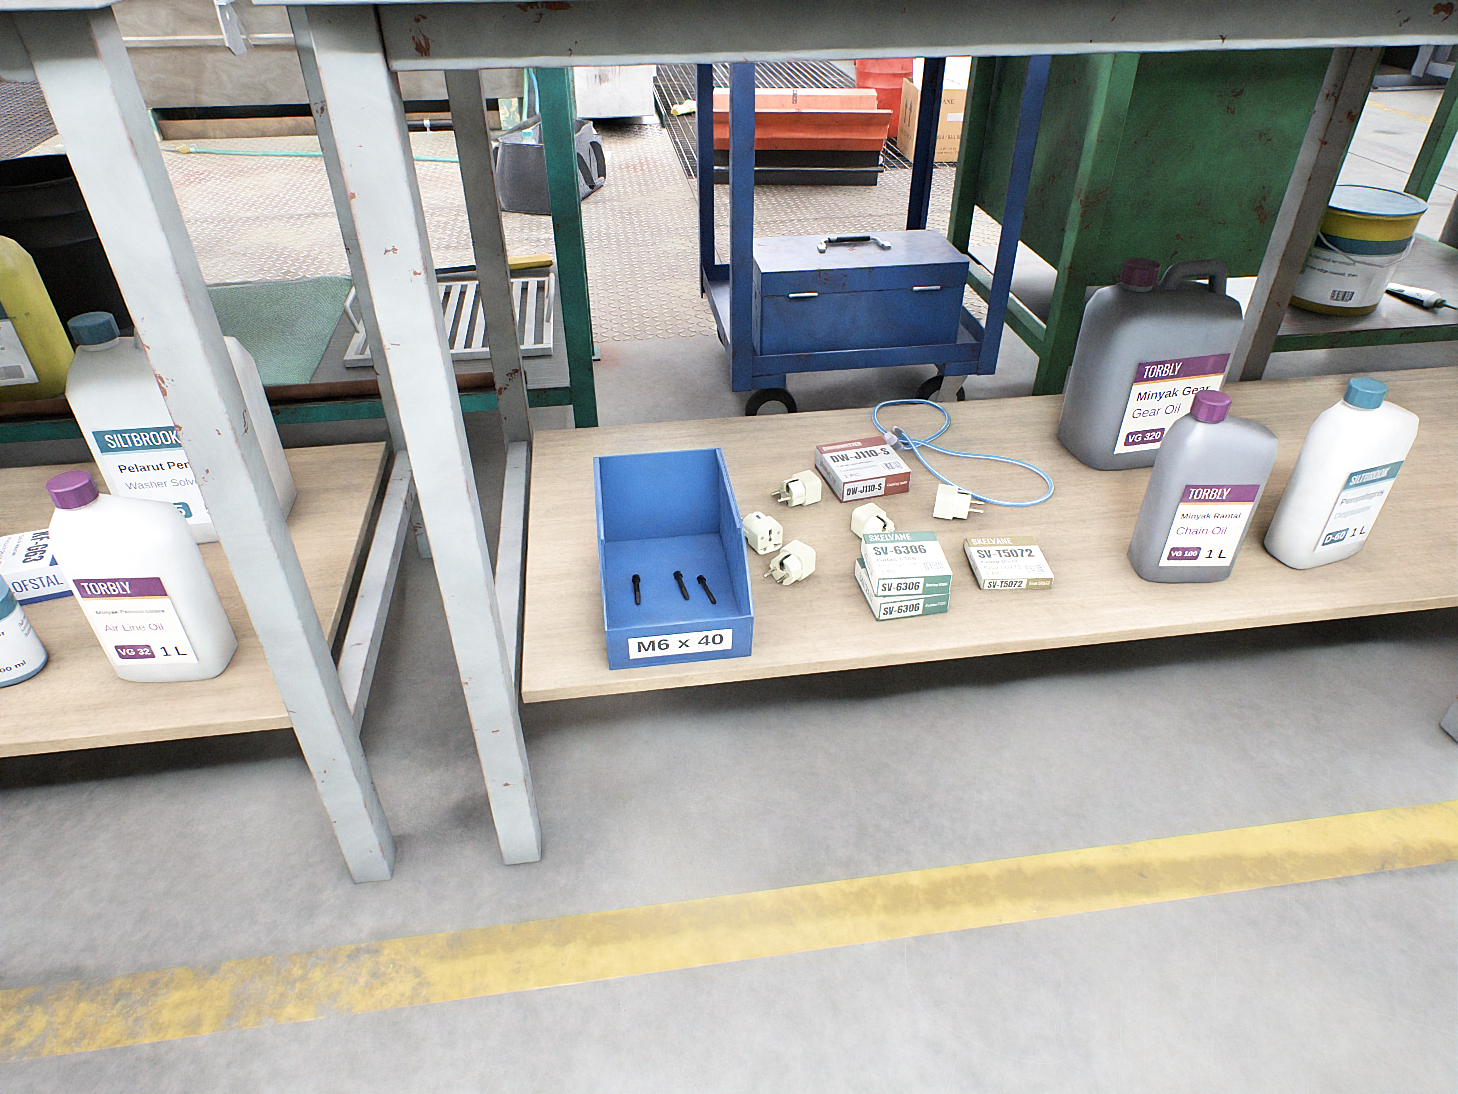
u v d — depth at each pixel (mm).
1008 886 1015
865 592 1063
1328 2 637
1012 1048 876
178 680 960
